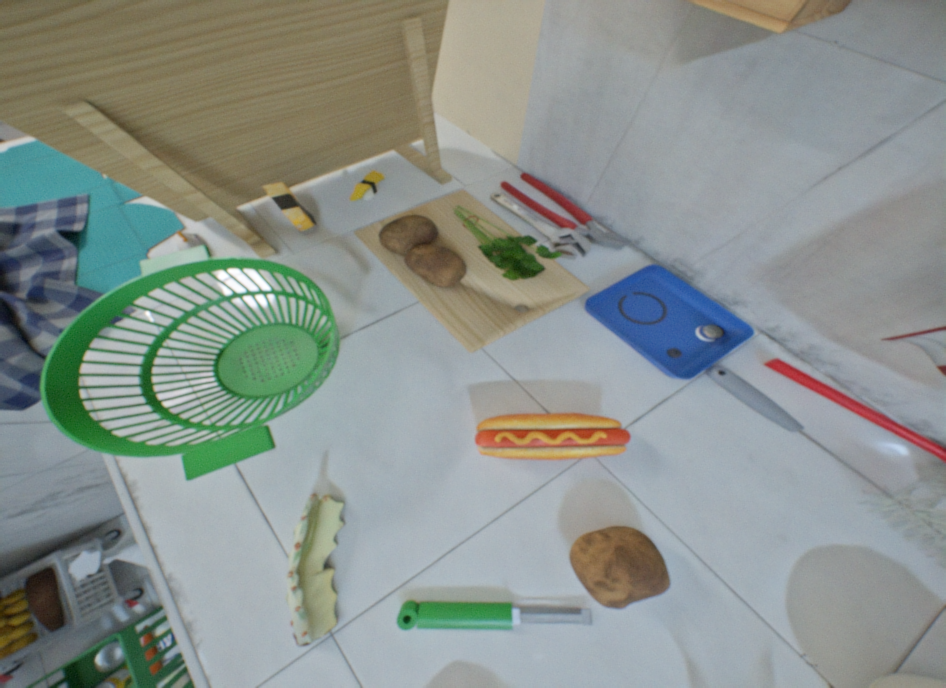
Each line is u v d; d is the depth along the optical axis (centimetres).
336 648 23.3
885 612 24.7
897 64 17.3
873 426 31.1
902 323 25.5
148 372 28.2
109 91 21.9
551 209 44.0
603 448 25.9
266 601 24.5
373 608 24.4
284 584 25.0
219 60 23.5
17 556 85.9
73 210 42.2
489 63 38.2
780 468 29.3
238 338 33.5
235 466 28.8
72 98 21.3
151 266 27.1
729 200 28.8
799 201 24.9
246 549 26.0
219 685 22.4
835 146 21.3
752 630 24.1
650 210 35.8
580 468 29.1
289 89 28.9
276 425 30.4
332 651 23.3
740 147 25.3
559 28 29.3
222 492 27.8
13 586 87.4
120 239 40.2
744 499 28.1
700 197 30.5
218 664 22.9
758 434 30.6
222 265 28.3
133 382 32.2
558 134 37.9
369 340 34.6
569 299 35.8
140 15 18.9
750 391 30.5
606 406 31.7
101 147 25.4
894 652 23.6
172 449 21.1
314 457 29.2
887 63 17.6
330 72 29.3
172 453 20.4
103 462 63.4
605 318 35.8
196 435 29.9
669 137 28.8
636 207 36.9
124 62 20.8
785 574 25.7
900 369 28.0
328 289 37.5
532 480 28.6
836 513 27.7
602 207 40.9
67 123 22.6
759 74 21.6
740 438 30.4
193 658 22.9
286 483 28.2
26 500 60.7
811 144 22.1
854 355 30.2
